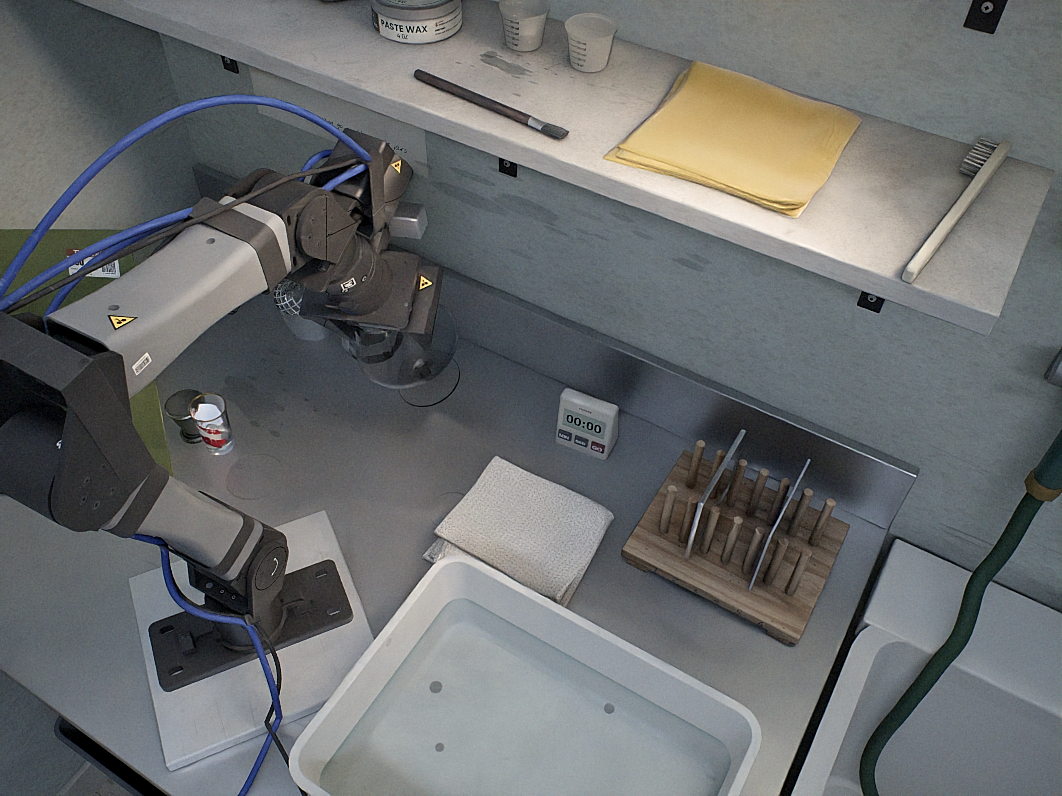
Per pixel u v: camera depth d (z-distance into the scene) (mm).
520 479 1045
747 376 1017
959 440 920
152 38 1164
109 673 911
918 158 711
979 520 975
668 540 996
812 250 638
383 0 799
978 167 687
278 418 1129
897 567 1002
